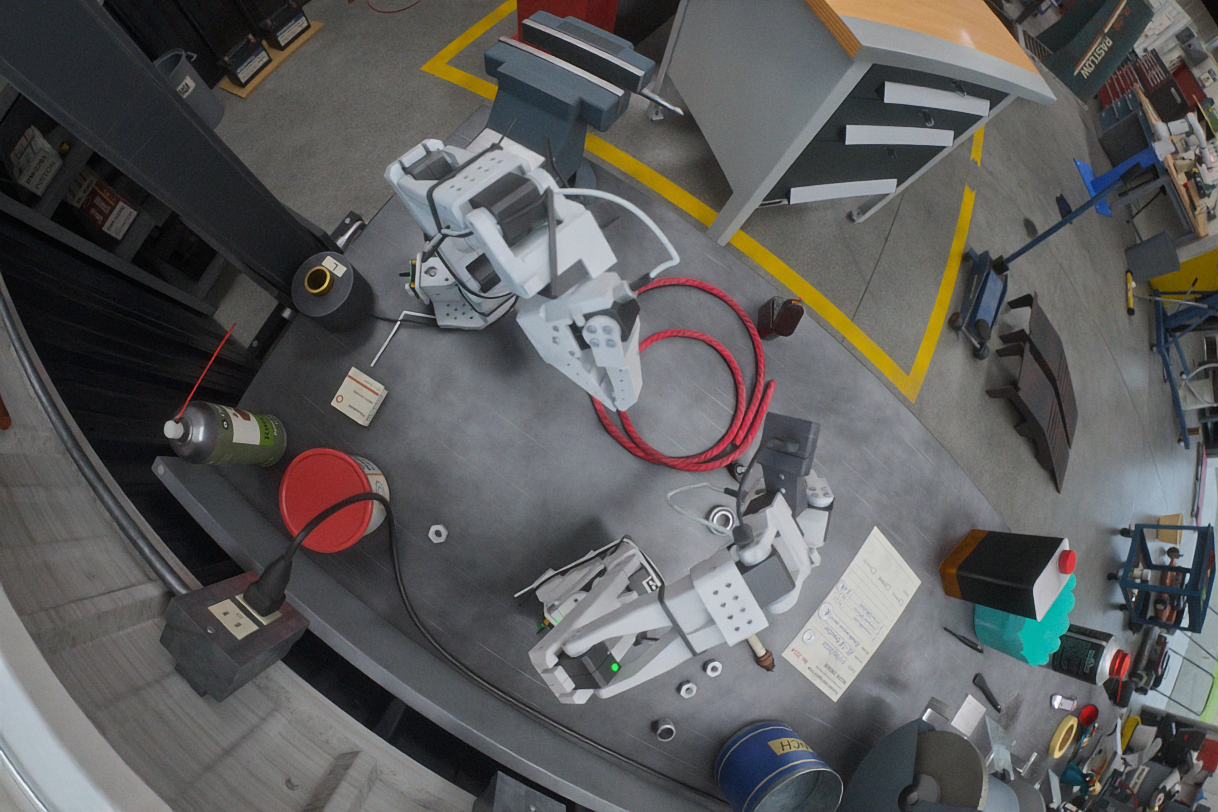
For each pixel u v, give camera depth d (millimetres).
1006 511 1447
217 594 303
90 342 567
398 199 569
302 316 555
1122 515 1453
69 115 159
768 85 865
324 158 1520
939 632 531
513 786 331
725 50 939
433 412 548
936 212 1548
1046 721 510
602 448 547
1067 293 1549
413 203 331
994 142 1615
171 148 265
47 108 138
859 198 1539
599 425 549
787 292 1497
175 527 417
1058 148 1663
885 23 492
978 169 1586
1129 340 1553
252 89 1539
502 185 241
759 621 263
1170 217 1115
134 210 936
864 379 558
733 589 265
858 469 549
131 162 238
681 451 548
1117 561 1429
